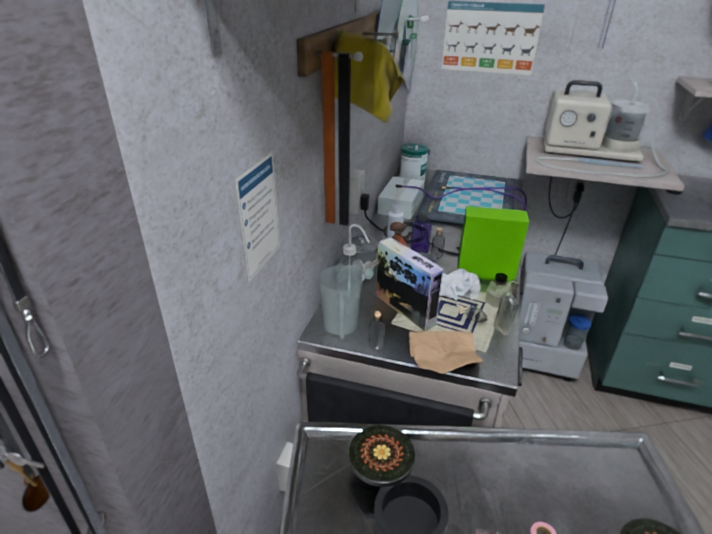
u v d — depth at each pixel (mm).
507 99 2019
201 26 664
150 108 594
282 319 1139
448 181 2094
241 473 1056
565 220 2211
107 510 718
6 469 747
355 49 1085
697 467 1860
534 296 2021
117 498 687
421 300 1237
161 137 622
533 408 2093
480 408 1174
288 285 1140
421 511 764
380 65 1093
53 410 609
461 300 1389
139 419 676
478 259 1447
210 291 803
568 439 877
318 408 1251
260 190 914
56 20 453
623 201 2096
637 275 1859
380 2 1493
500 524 751
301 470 822
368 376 1228
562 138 1815
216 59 710
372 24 1386
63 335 523
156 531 765
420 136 2203
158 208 640
